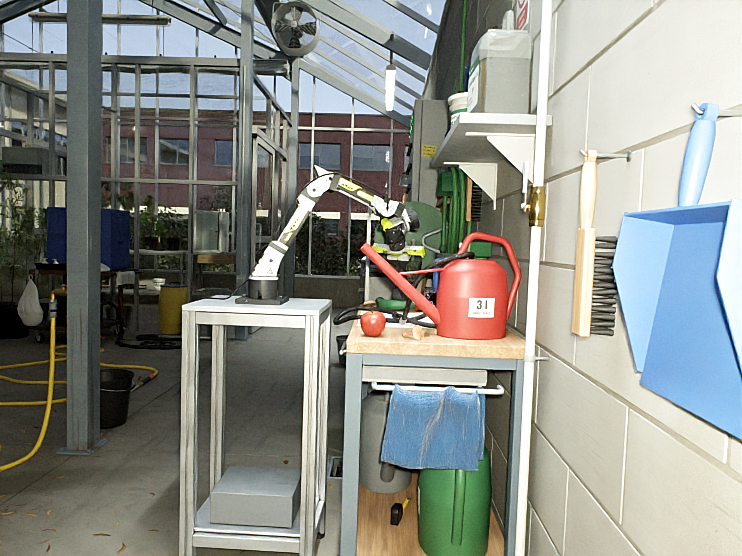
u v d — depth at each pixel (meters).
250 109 5.540
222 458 1.967
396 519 1.622
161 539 1.919
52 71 5.607
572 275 1.150
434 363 1.353
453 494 1.415
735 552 0.602
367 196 1.821
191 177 5.627
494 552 1.503
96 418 2.719
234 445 2.804
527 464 1.294
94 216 2.636
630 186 0.891
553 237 1.288
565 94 1.236
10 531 1.938
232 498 1.734
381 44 5.470
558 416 1.208
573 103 1.180
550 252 1.307
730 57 0.641
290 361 4.757
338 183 1.800
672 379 0.664
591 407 1.023
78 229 2.581
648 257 0.722
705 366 0.604
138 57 5.578
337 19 5.459
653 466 0.786
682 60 0.746
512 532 1.371
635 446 0.843
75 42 2.531
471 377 1.515
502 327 1.451
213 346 1.932
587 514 1.025
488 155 1.797
